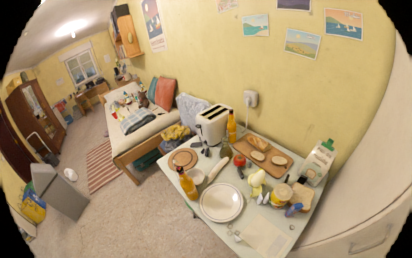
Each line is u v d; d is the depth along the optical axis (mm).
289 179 594
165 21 979
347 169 406
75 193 1120
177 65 1232
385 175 140
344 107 405
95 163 1849
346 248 172
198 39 839
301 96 546
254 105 755
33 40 850
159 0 859
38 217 862
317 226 367
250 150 757
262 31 508
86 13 1480
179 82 1381
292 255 421
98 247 875
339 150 495
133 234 1035
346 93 375
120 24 1404
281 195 451
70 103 3560
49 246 658
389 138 167
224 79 879
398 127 133
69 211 996
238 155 691
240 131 920
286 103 628
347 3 188
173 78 1440
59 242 774
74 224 1027
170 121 1501
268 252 371
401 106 126
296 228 415
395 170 110
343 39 284
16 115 1075
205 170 710
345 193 312
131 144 1283
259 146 728
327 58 372
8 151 858
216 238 993
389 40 133
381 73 223
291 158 669
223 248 918
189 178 512
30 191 922
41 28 780
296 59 474
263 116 792
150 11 1045
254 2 441
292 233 404
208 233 1035
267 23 467
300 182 556
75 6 997
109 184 1522
